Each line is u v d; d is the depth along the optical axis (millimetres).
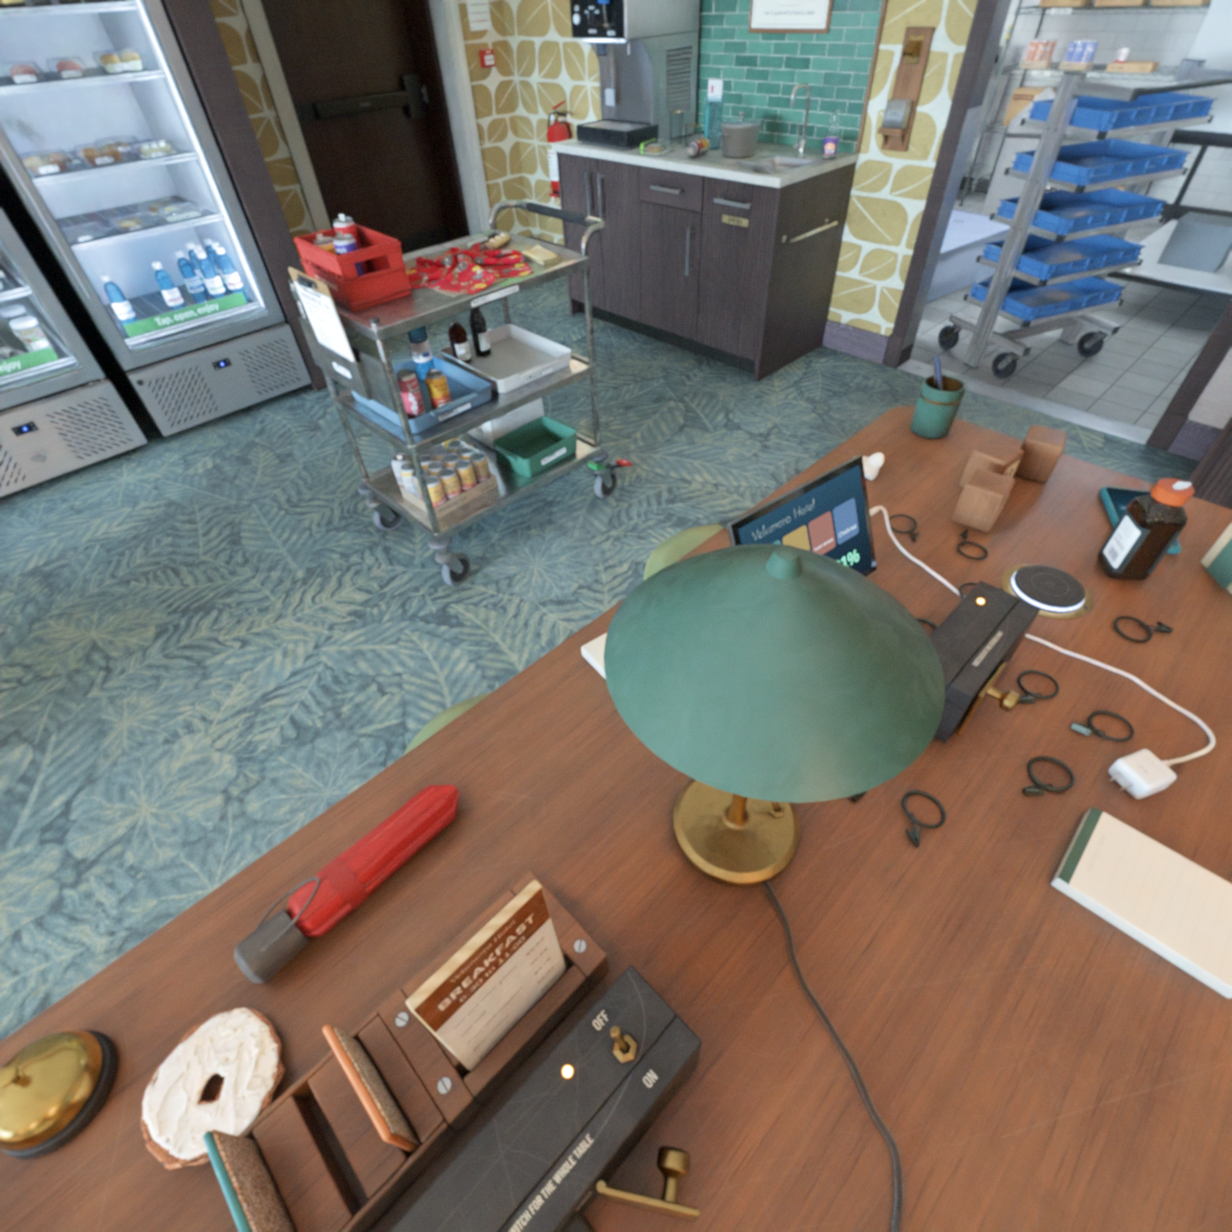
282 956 593
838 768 411
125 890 1597
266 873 684
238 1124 519
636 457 2924
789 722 412
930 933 616
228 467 3004
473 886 666
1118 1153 499
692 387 3390
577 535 2535
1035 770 734
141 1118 539
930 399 1199
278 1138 490
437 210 4739
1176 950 583
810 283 3306
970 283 4237
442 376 2003
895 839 683
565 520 2608
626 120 3478
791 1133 515
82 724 1969
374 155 4280
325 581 2399
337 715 1955
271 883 676
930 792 720
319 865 688
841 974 594
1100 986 579
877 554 1011
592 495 2725
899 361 3434
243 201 2901
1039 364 3419
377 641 2169
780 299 3189
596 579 2347
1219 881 624
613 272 3736
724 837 670
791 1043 558
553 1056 481
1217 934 591
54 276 2963
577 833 702
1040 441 1091
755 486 2725
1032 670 829
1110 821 671
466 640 2156
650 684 453
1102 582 946
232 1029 567
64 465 2903
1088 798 707
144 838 1694
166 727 1948
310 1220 457
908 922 624
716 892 652
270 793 1774
